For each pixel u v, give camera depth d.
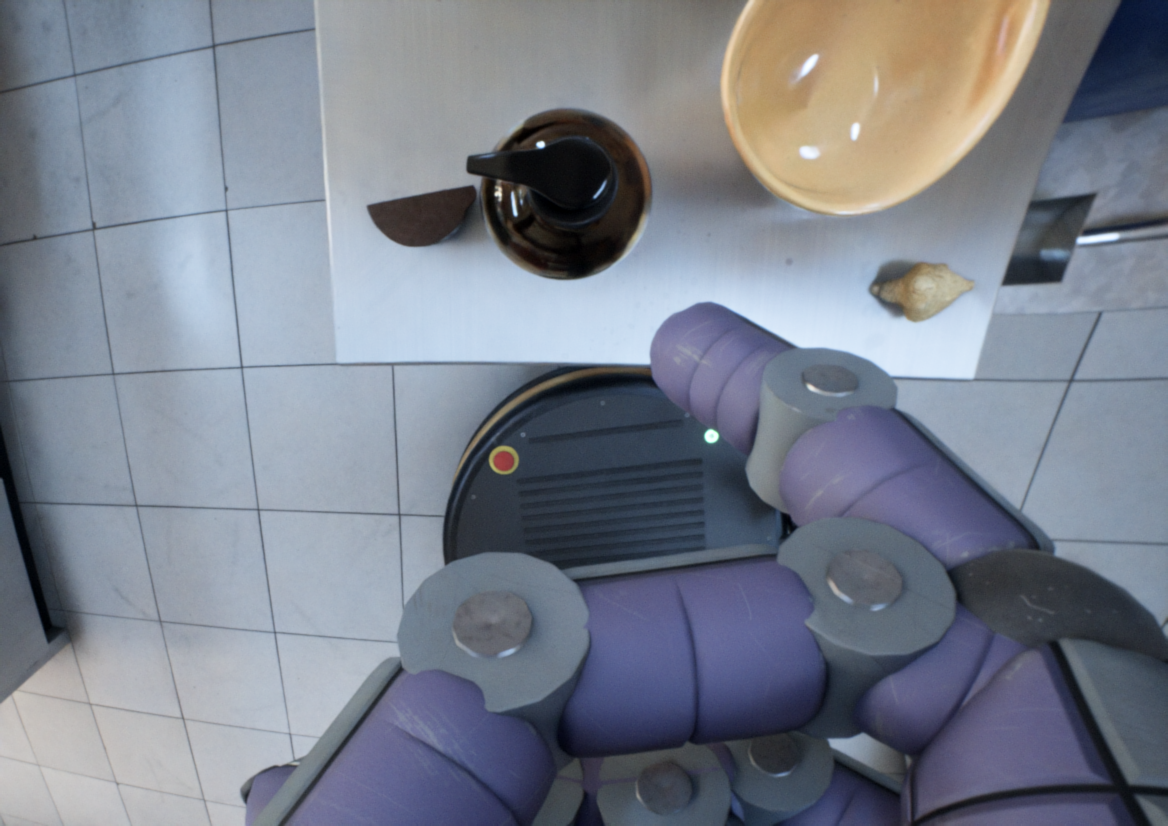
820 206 0.275
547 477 1.044
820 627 0.060
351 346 0.429
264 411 1.385
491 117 0.356
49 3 1.129
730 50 0.258
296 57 1.091
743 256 0.355
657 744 0.066
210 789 1.894
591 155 0.188
